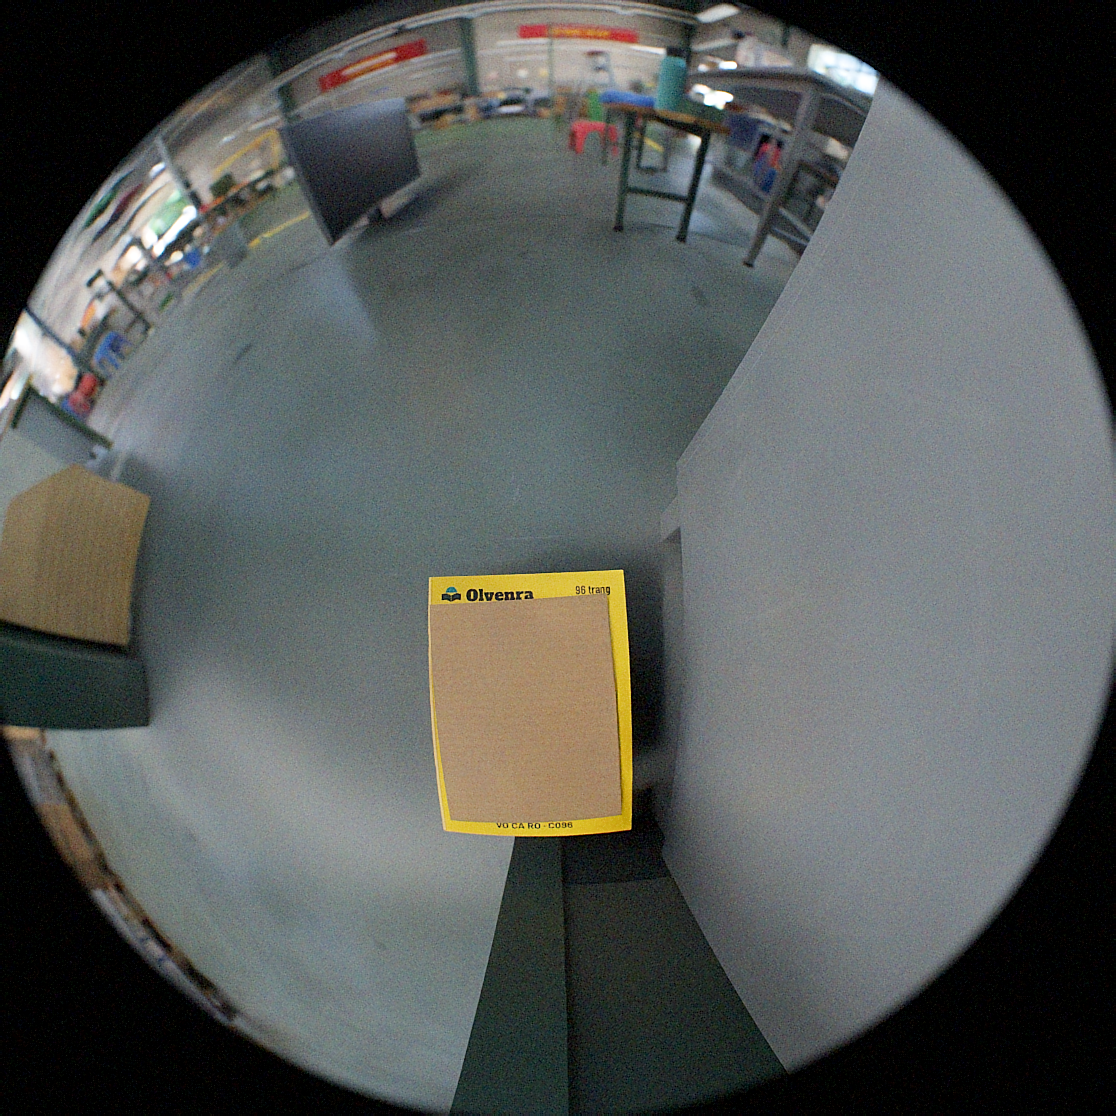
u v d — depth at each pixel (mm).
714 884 140
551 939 128
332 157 385
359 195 626
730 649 214
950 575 53
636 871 225
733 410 215
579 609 269
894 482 80
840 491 113
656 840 281
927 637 61
